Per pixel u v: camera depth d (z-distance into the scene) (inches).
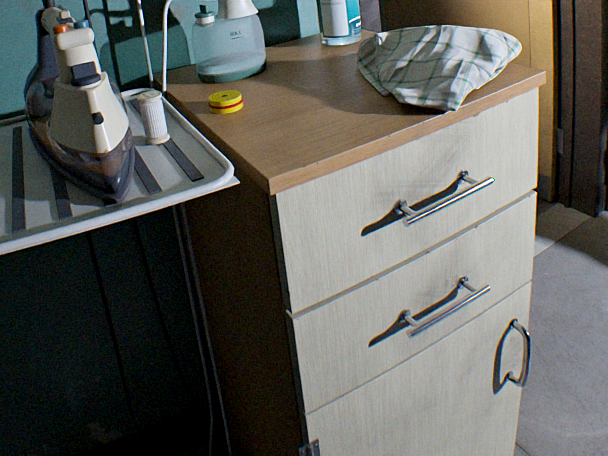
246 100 26.97
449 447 25.53
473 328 24.75
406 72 24.93
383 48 27.82
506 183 24.36
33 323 32.83
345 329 20.97
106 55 33.64
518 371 27.33
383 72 25.73
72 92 17.59
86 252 34.06
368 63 28.85
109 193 17.16
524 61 65.50
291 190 19.09
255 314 24.07
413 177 21.59
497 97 23.02
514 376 27.23
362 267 20.95
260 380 25.92
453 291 23.63
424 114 21.87
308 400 20.60
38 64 24.53
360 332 21.36
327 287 20.29
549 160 64.00
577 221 59.82
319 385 20.75
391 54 27.22
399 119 21.79
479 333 25.04
